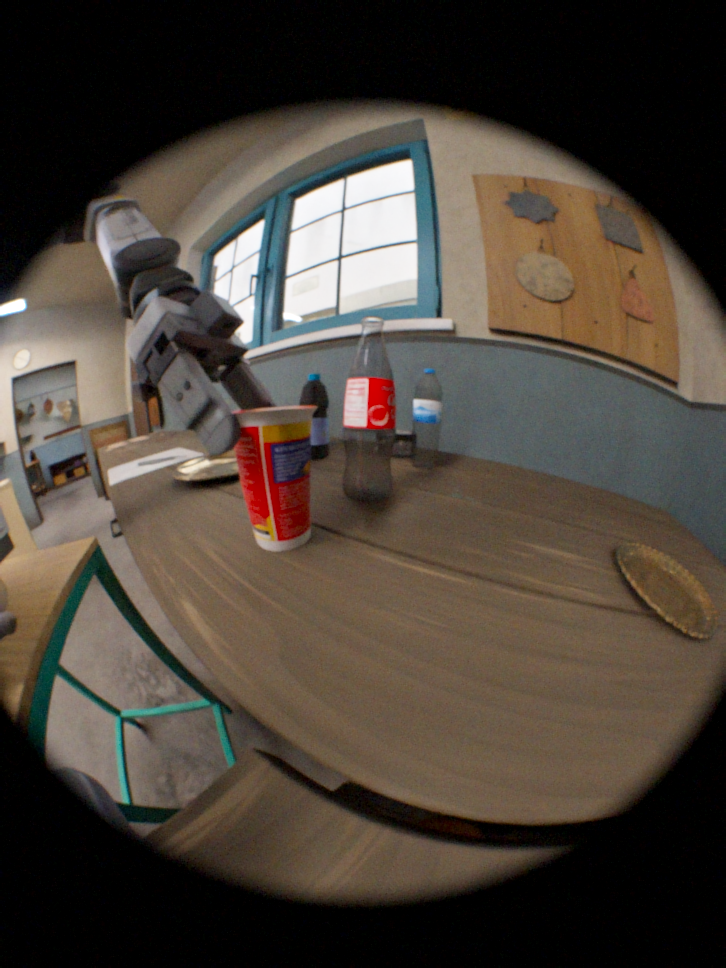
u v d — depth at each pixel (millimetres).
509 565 165
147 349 95
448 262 357
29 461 1760
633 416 283
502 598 134
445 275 379
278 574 156
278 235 566
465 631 113
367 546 192
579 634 94
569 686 67
